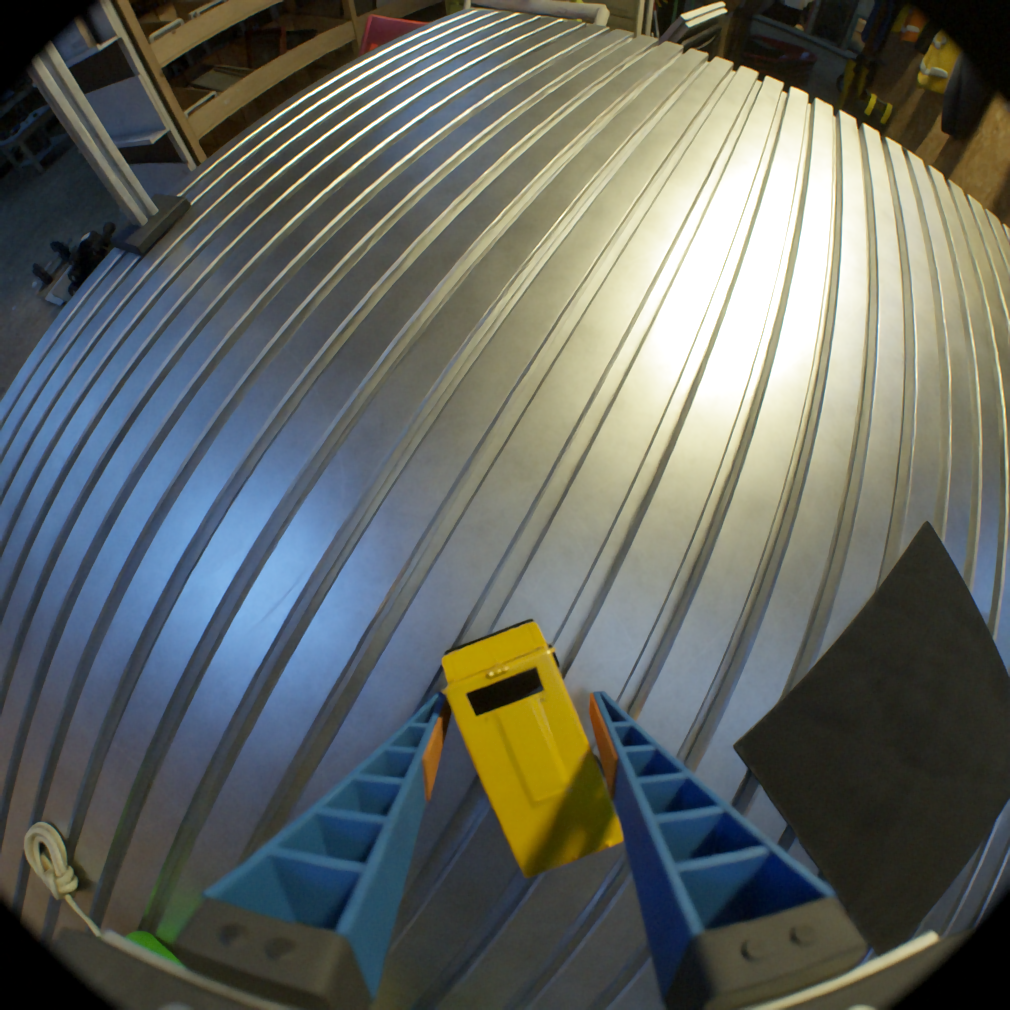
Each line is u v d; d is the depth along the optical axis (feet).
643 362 0.701
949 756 0.464
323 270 0.792
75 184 6.684
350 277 0.781
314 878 0.211
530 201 0.890
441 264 0.781
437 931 0.447
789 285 0.763
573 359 0.705
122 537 0.635
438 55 1.163
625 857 0.509
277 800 0.522
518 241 0.795
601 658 0.565
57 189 6.852
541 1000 0.401
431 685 0.563
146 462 0.699
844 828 0.454
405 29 2.159
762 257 0.782
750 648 0.560
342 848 0.264
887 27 2.947
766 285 0.757
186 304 0.794
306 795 0.513
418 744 0.421
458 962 0.457
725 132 0.957
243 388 0.732
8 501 0.670
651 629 0.574
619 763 0.347
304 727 0.544
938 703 0.498
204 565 0.617
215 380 0.723
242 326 0.777
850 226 0.835
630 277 0.760
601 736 0.419
